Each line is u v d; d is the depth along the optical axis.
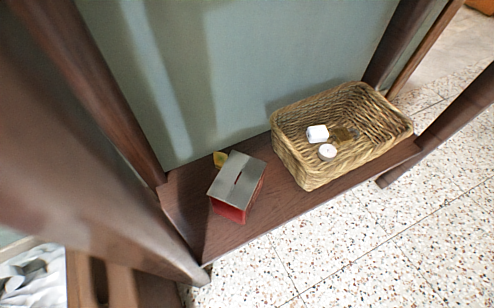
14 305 0.386
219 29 0.379
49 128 0.078
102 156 0.120
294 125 0.533
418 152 0.533
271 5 0.388
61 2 0.204
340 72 0.622
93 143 0.114
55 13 0.207
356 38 0.547
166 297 0.446
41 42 0.219
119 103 0.305
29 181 0.091
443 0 0.585
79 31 0.226
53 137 0.081
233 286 0.571
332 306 0.544
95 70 0.260
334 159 0.518
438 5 0.589
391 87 0.820
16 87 0.067
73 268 0.337
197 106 0.486
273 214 0.461
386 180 0.669
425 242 0.617
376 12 0.511
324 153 0.510
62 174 0.096
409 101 0.901
